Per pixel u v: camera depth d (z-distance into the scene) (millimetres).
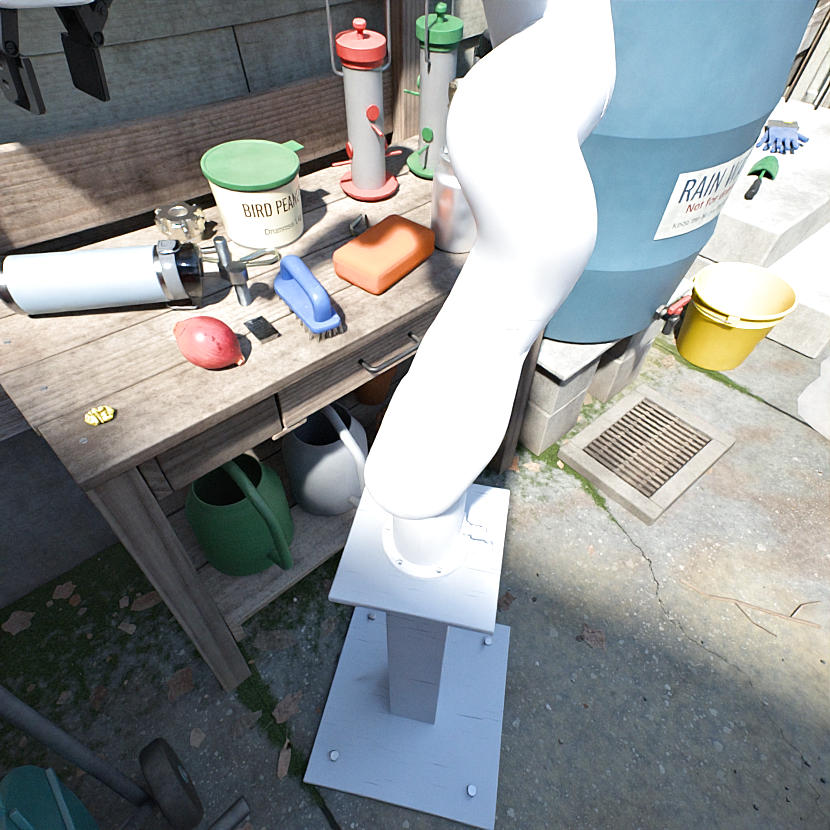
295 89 1136
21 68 494
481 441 452
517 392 1473
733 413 1947
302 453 1219
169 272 847
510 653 1405
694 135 1120
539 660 1397
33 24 913
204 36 1062
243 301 913
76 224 1017
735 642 1449
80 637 1418
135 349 847
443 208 983
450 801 1207
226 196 954
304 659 1385
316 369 857
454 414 438
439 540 729
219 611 1209
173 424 756
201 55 1072
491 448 463
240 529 1129
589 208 367
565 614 1472
